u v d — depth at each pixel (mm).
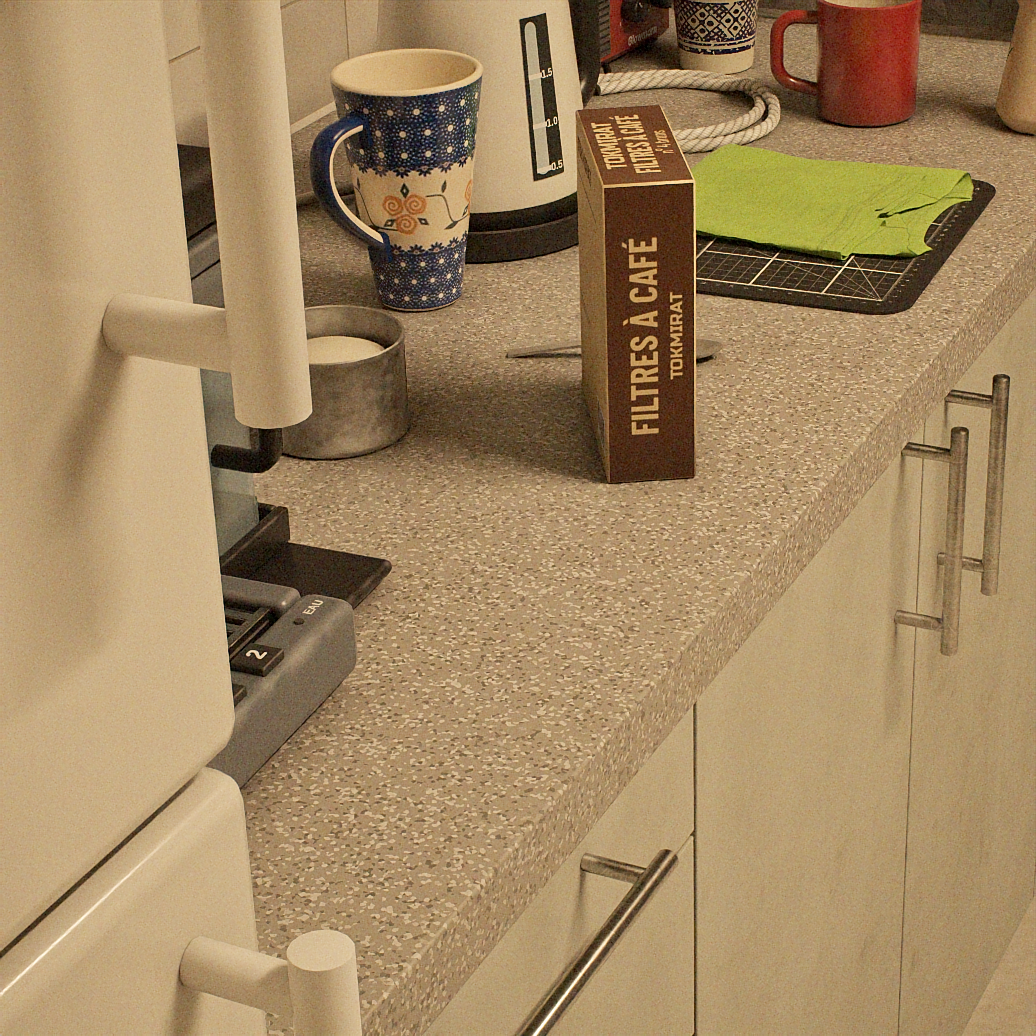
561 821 1105
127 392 714
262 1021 858
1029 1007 2383
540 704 1166
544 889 1207
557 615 1243
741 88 1997
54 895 728
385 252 1587
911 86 1922
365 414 1409
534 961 1212
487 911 1048
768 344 1545
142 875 772
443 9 1637
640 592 1262
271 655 1116
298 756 1133
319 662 1144
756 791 1482
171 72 1803
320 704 1154
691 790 1376
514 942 1185
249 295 665
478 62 1575
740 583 1268
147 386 723
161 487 739
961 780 1948
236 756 1082
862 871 1730
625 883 1307
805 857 1598
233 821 813
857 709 1647
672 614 1240
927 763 1841
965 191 1771
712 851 1427
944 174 1777
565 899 1234
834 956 1703
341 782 1112
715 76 2033
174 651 762
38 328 670
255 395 679
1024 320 1871
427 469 1400
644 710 1175
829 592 1544
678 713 1218
